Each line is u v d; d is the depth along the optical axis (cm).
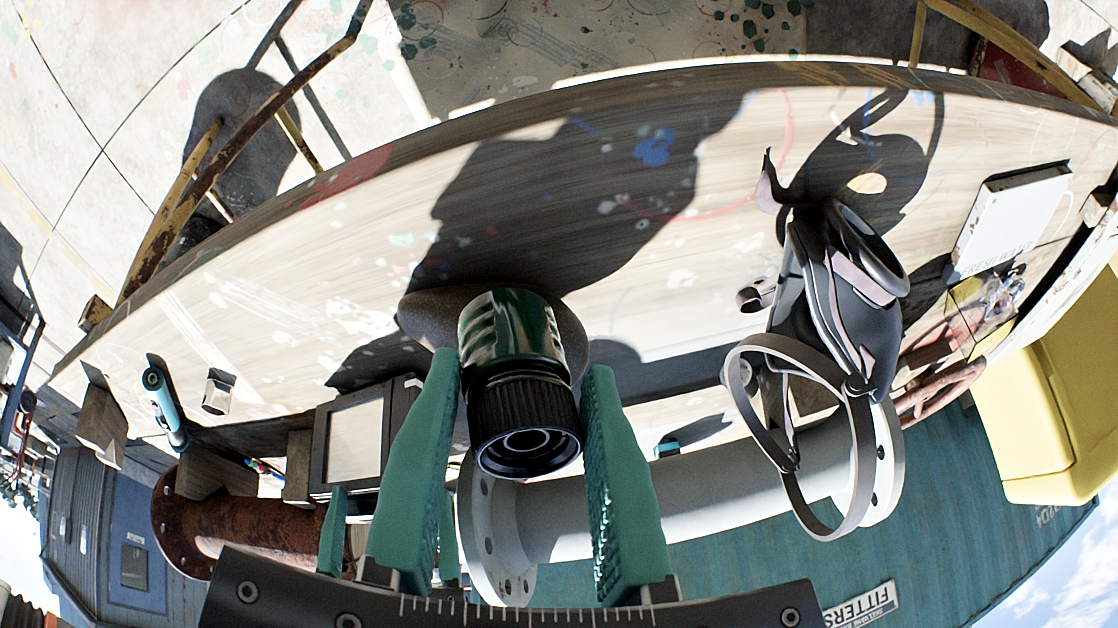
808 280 19.3
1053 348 58.8
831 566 215.5
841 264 18.6
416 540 7.4
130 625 180.4
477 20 71.1
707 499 35.0
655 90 18.0
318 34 63.9
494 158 19.2
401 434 9.7
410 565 6.9
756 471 35.0
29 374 128.0
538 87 87.5
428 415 10.3
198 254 21.6
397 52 73.5
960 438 229.3
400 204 20.5
